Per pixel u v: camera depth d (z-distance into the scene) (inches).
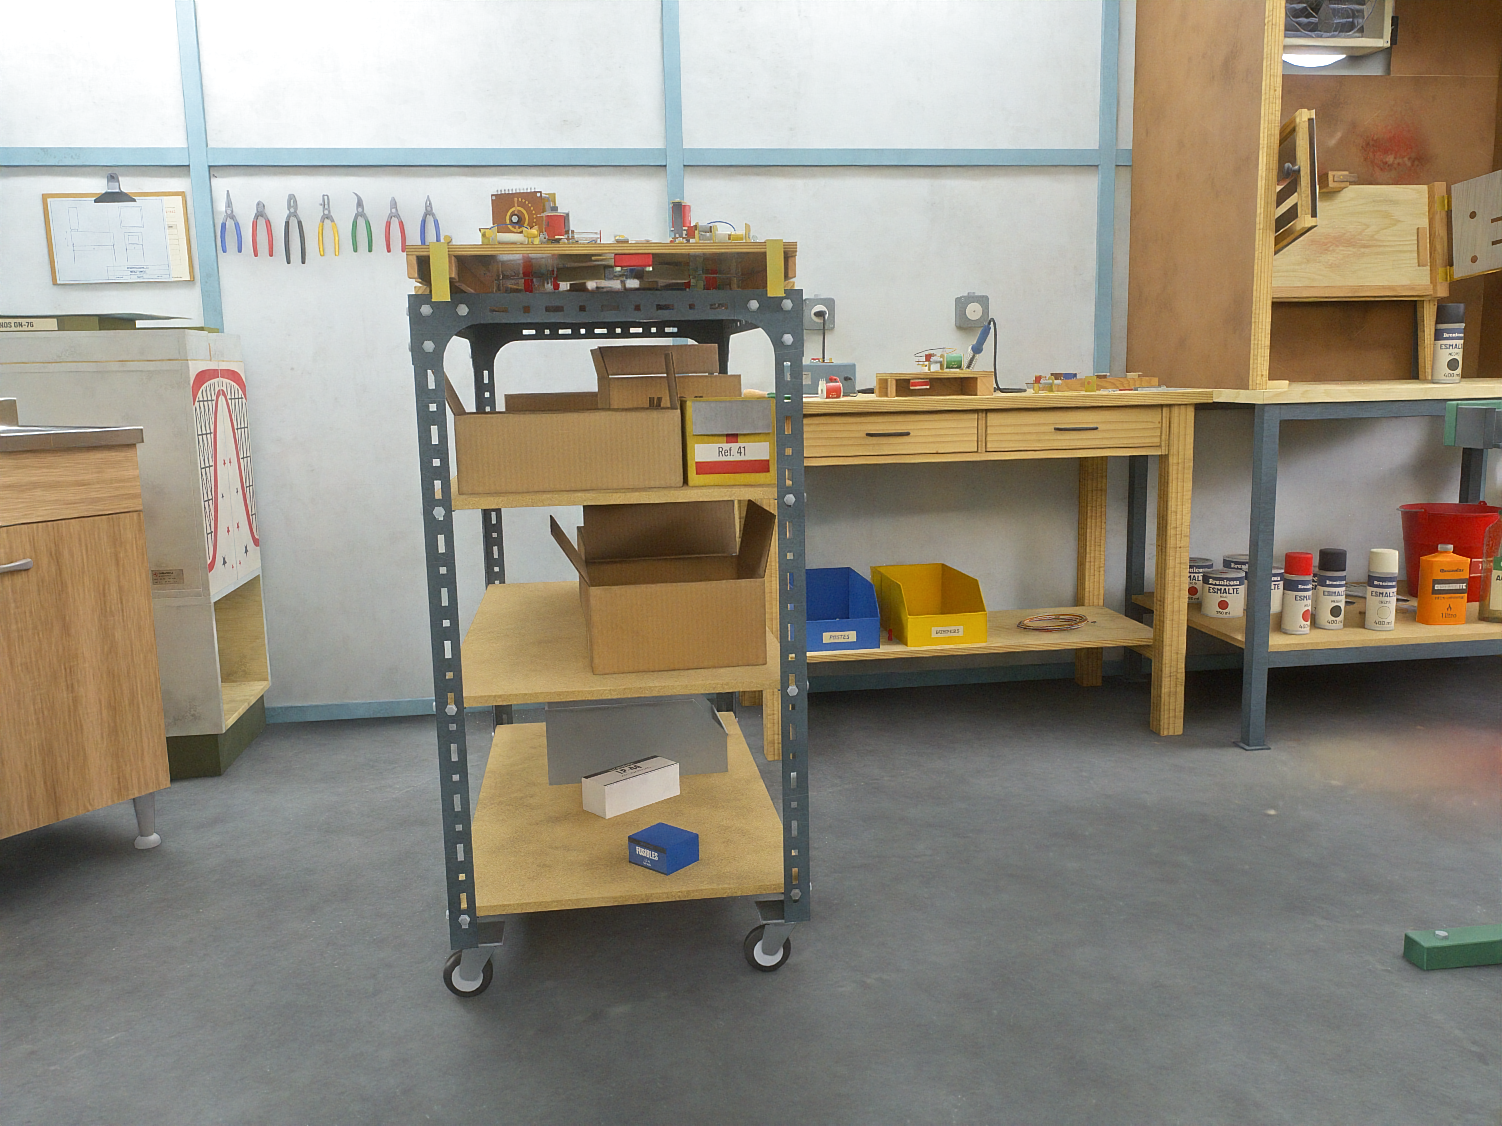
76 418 105.48
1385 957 73.96
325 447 126.48
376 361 125.83
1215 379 116.17
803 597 69.14
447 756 67.82
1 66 117.01
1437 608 118.57
